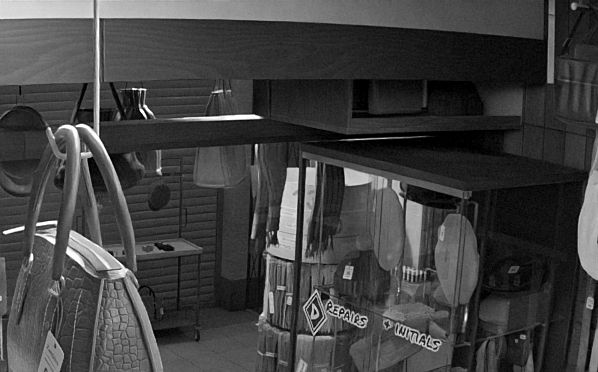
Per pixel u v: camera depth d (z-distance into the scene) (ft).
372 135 10.981
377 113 10.458
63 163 10.196
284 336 12.735
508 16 9.452
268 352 13.013
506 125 10.195
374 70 8.661
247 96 27.877
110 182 2.762
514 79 9.596
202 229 29.031
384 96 10.457
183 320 26.944
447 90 10.591
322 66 8.379
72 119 10.103
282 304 12.784
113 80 7.510
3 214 26.068
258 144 11.386
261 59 8.074
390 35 8.660
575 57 6.571
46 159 2.935
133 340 2.696
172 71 7.722
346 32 8.417
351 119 9.124
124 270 2.724
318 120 9.516
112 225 27.627
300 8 8.213
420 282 10.772
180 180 26.846
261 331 13.178
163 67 7.677
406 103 10.668
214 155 10.656
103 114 10.065
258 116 10.380
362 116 10.266
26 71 7.175
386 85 10.456
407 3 8.757
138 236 28.096
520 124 10.310
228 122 10.023
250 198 28.701
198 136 9.900
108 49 7.428
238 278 29.239
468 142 11.154
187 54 7.746
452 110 10.529
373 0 8.560
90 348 2.658
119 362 2.684
